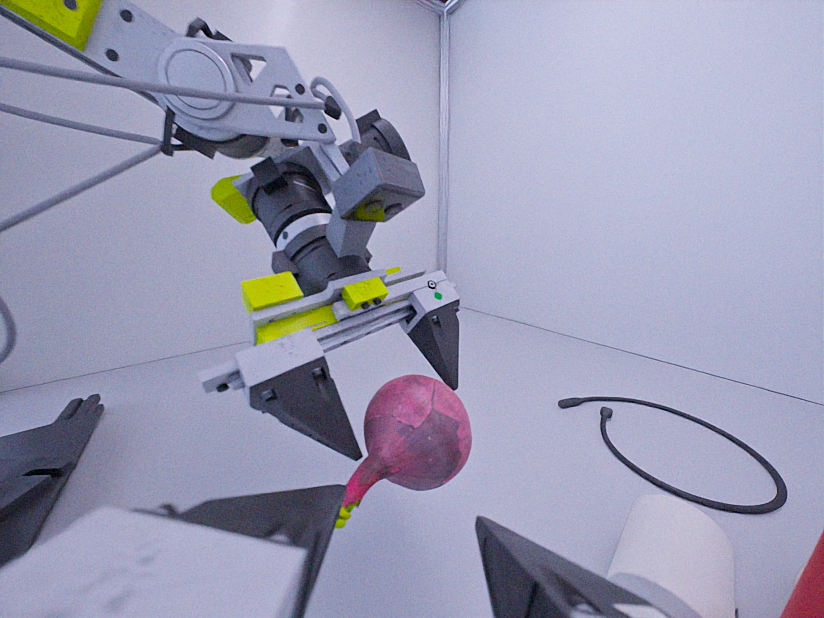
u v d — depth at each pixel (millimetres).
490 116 777
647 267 556
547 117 658
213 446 360
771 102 409
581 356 590
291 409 154
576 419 396
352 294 187
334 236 200
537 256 735
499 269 837
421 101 852
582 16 572
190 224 600
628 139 546
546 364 559
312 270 200
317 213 224
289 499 88
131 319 577
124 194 535
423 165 902
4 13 193
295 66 190
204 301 641
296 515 79
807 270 408
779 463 317
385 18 744
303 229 207
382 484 300
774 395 442
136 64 175
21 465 275
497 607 87
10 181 459
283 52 186
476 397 453
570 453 337
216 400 460
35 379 518
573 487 292
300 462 332
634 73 523
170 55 171
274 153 258
